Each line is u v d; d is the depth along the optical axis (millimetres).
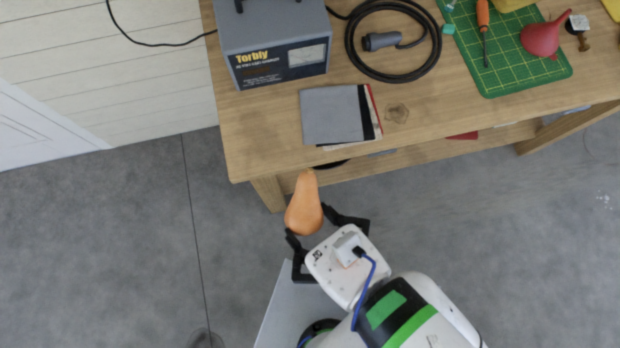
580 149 1846
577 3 1014
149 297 1623
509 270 1671
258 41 745
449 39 973
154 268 1659
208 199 1754
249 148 879
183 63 1279
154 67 1262
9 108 1296
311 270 495
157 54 1193
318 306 767
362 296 405
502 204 1760
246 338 1579
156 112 1579
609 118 1898
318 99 899
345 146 876
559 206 1759
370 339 427
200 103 1595
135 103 1464
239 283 1644
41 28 973
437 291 564
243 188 1771
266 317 760
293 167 876
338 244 434
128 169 1793
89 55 1122
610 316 1615
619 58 963
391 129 896
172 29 1105
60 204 1739
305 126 888
